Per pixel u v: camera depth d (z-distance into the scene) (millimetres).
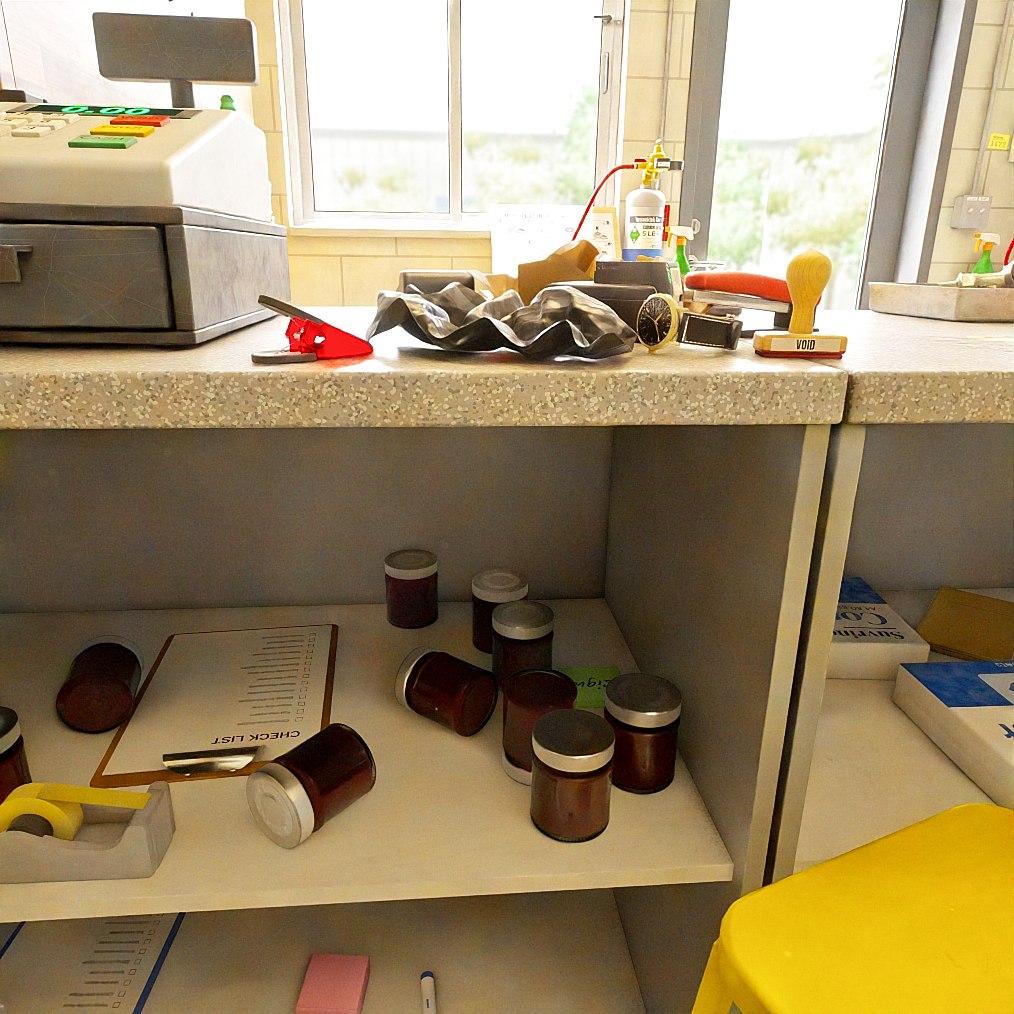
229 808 718
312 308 1011
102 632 1047
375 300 2830
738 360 543
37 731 830
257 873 643
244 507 1079
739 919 445
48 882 631
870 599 1057
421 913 1102
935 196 2872
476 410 484
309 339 505
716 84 2835
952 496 1166
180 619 1087
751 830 623
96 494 1055
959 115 2796
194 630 1056
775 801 634
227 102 1939
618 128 2783
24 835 617
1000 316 903
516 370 483
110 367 475
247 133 767
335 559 1115
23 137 588
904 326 842
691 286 677
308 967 983
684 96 2699
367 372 472
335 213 2841
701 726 737
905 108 2917
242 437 1047
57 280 531
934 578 1209
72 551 1078
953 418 513
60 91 1213
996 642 1019
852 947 428
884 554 1188
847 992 401
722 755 682
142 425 470
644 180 2661
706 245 3020
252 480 1067
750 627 615
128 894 621
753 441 604
